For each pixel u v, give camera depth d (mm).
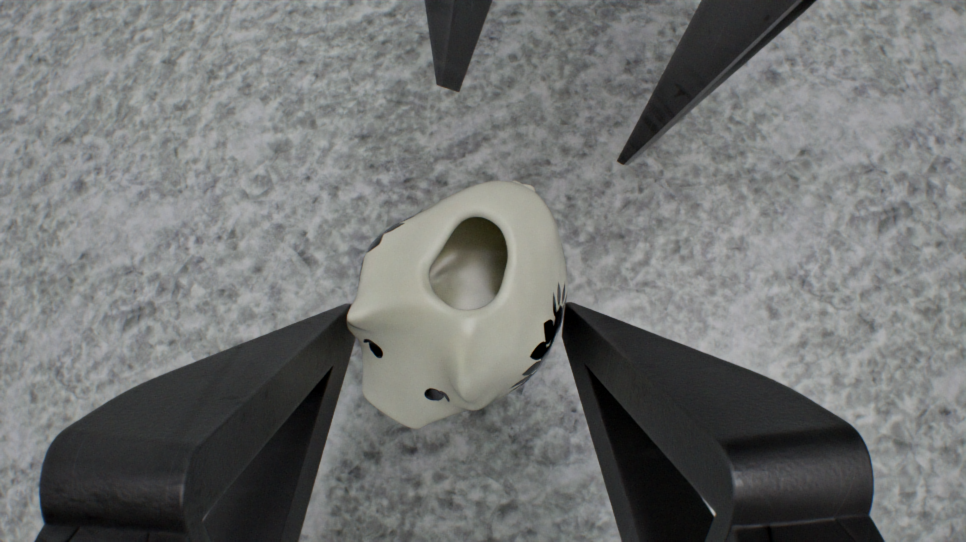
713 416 81
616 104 251
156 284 257
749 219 235
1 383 256
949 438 209
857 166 234
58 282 263
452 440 230
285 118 266
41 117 284
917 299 221
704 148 243
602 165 246
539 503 221
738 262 232
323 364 122
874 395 216
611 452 116
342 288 247
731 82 247
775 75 246
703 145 243
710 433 76
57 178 275
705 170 241
